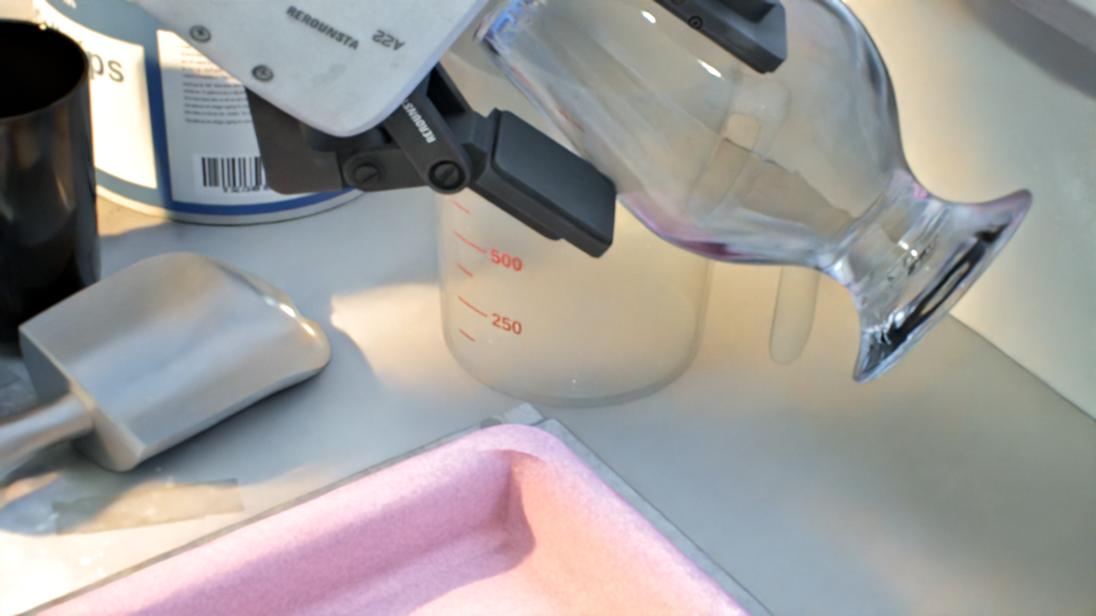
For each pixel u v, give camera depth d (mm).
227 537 832
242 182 1041
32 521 908
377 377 980
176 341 975
